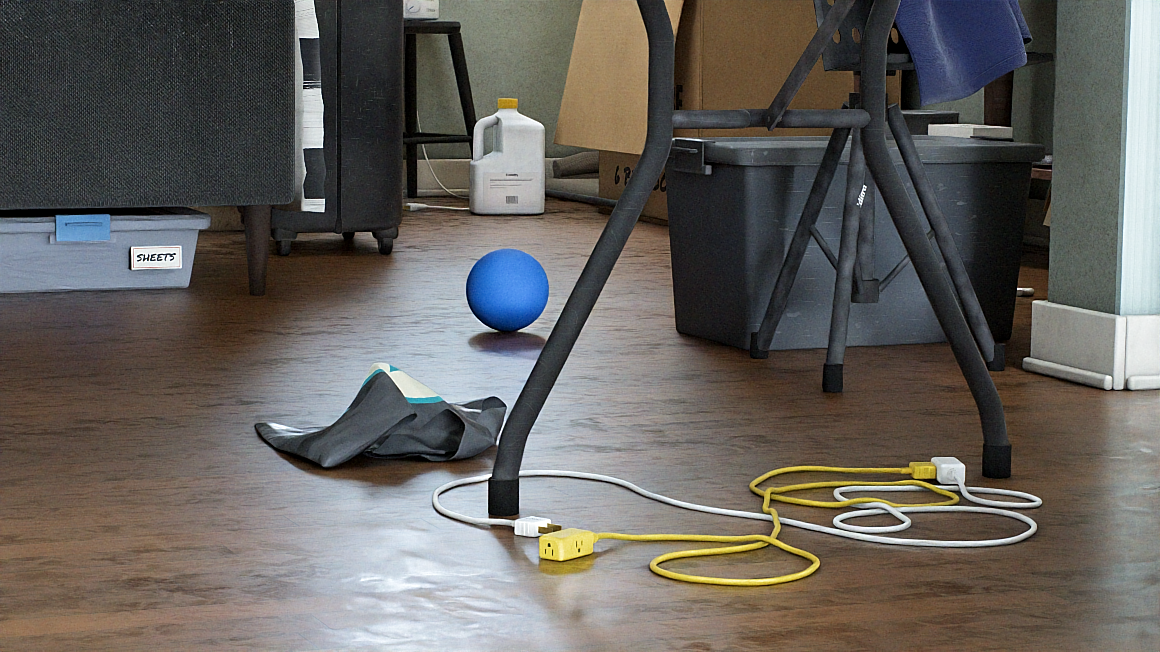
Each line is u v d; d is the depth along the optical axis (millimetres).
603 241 2490
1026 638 2006
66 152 4190
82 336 3787
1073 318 3438
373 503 2525
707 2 5696
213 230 5622
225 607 2078
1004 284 3853
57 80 4171
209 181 4284
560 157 6900
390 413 2744
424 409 2823
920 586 2185
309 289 4464
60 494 2553
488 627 2021
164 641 1964
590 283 2483
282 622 2029
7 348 3644
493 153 6198
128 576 2187
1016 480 2693
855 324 3764
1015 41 3337
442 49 6742
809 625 2040
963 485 2612
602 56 6017
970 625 2046
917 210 3772
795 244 3558
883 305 3777
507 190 6144
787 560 2283
